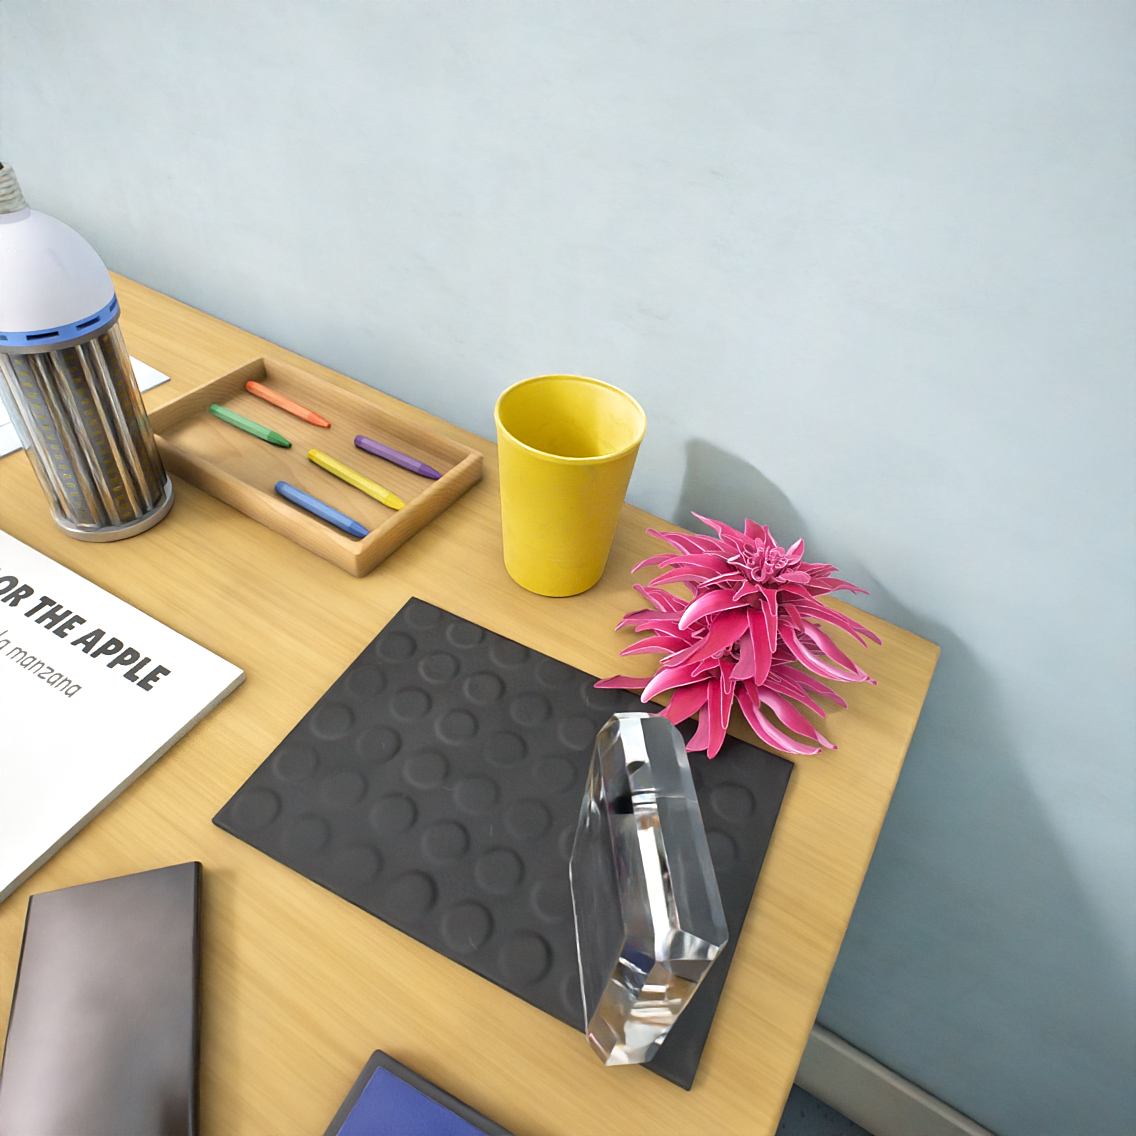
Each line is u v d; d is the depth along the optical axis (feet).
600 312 1.579
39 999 0.900
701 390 1.559
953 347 1.266
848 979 2.478
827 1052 2.728
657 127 1.314
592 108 1.353
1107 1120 2.191
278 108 1.711
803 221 1.278
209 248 2.103
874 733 1.339
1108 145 1.020
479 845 1.114
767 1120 0.916
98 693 1.222
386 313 1.893
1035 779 1.661
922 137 1.125
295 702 1.271
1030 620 1.463
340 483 1.646
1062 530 1.338
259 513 1.536
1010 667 1.541
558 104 1.380
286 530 1.517
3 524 1.491
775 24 1.141
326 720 1.237
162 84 1.852
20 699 1.200
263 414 1.795
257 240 1.986
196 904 0.998
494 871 1.089
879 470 1.455
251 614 1.393
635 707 1.314
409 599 1.438
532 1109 0.902
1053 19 0.979
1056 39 0.988
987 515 1.394
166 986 0.925
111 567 1.440
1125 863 1.659
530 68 1.370
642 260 1.467
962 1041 2.344
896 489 1.458
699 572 1.222
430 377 1.938
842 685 1.409
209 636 1.349
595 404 1.436
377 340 1.963
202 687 1.250
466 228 1.633
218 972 0.973
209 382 1.773
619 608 1.492
